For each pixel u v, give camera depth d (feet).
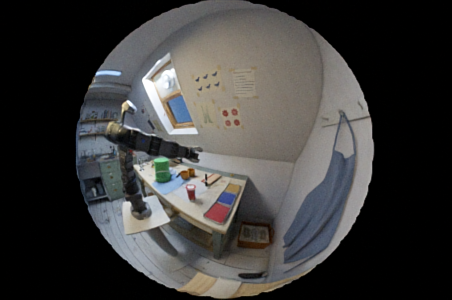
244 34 0.661
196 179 2.701
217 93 1.936
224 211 1.382
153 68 1.531
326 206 0.521
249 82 1.511
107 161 1.911
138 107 3.248
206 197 1.828
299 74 0.912
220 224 1.068
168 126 3.885
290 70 0.955
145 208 1.042
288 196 2.526
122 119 0.859
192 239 1.857
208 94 2.017
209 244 1.685
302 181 1.848
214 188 2.271
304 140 1.915
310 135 1.685
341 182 0.399
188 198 1.598
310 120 1.468
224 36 0.781
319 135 1.263
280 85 1.300
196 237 1.765
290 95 1.349
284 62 0.887
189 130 3.644
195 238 1.819
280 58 0.858
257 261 1.186
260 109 1.893
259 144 2.686
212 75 1.599
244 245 1.928
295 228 1.112
